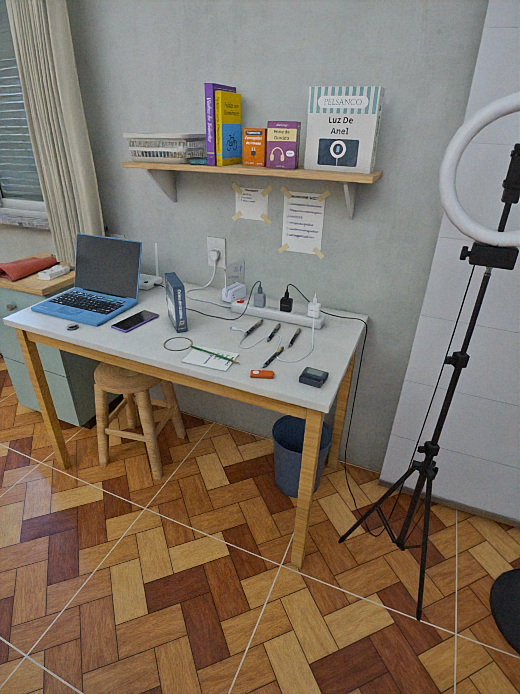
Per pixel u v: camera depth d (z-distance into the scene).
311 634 1.183
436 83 1.068
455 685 1.063
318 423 1.037
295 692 1.052
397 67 1.086
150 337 1.266
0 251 2.136
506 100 0.698
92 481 1.689
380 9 1.040
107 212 1.723
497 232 0.808
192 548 1.429
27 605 1.233
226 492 1.656
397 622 1.214
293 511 1.578
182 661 1.113
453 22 0.992
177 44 1.291
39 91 1.374
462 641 1.163
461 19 0.983
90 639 1.155
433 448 1.097
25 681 1.052
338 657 1.129
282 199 1.391
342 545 1.449
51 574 1.326
